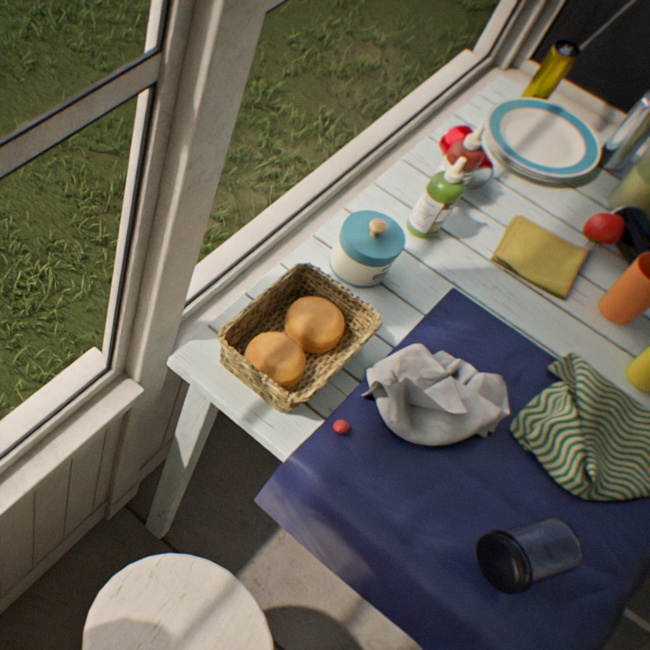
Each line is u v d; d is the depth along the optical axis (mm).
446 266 1478
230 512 1977
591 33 3123
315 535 1252
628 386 1380
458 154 1465
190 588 1392
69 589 1830
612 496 1247
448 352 1371
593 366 1395
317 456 1227
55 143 816
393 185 1575
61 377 1397
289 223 1614
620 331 1444
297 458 1225
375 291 1427
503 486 1246
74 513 1726
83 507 1751
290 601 1878
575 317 1452
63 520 1694
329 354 1336
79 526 1817
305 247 1463
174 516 1954
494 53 1972
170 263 1152
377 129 1842
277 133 2700
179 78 901
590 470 1240
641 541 1217
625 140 1607
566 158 1646
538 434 1270
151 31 893
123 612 1356
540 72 1686
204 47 854
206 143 983
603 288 1495
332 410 1284
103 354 1436
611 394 1334
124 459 1686
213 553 1916
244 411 1263
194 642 1345
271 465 2059
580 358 1372
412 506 1209
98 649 1320
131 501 1961
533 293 1468
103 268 2294
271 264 1592
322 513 1219
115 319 1255
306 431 1258
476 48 2025
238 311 1367
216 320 1351
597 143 1660
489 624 1128
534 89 1710
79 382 1396
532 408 1329
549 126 1693
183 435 1501
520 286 1473
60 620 1792
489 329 1410
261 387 1253
